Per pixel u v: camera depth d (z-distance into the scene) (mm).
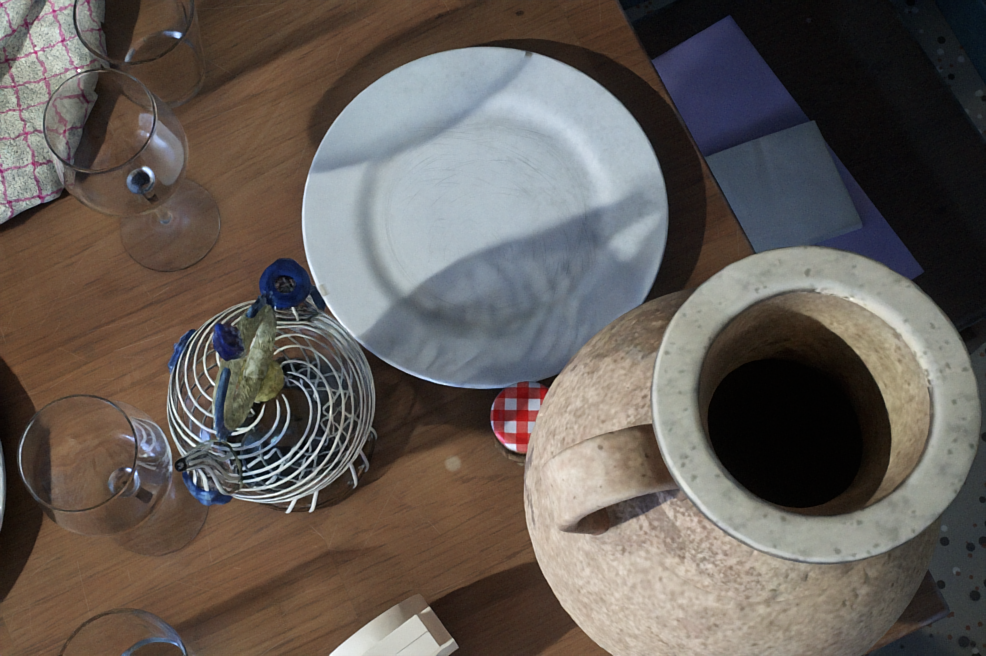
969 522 1700
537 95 1030
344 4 1073
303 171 1038
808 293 650
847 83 1358
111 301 1016
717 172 1328
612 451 647
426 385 993
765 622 736
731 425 948
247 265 1020
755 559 718
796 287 645
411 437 984
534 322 988
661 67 1366
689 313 643
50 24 1043
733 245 1014
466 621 949
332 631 950
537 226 1011
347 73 1058
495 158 1025
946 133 1342
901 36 1369
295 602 956
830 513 630
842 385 713
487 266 1004
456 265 1005
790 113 1350
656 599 746
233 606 956
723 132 1347
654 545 737
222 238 1026
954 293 1300
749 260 648
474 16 1067
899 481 629
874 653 1663
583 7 1067
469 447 981
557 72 1032
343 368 847
